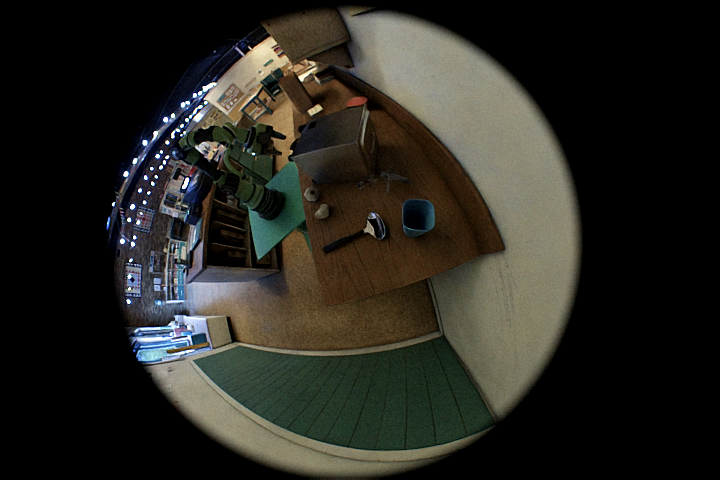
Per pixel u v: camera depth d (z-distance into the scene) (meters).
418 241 0.320
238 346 1.522
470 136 0.162
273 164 2.122
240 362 1.000
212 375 0.635
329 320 1.273
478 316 0.320
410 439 0.171
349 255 0.376
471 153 0.184
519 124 0.058
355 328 1.172
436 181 0.324
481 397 0.198
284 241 1.646
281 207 0.671
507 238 0.167
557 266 0.058
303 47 0.210
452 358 0.530
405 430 0.220
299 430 0.282
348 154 0.291
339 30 0.159
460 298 0.461
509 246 0.165
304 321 1.364
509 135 0.084
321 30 0.151
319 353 1.176
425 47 0.083
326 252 0.397
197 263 0.741
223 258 1.033
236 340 1.773
